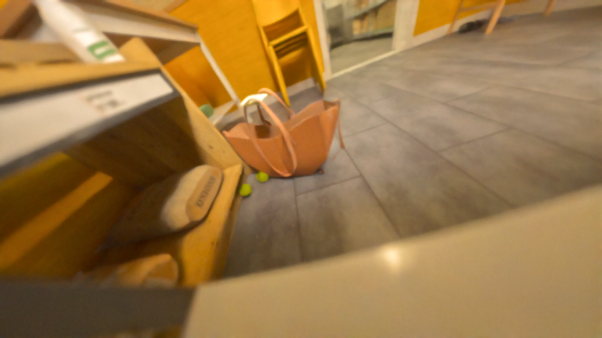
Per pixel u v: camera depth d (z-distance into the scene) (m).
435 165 0.445
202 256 0.392
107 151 0.557
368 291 0.139
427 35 1.453
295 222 0.477
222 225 0.465
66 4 0.328
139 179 0.697
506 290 0.107
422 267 0.137
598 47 0.552
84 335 0.099
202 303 0.183
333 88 1.371
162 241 0.497
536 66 0.607
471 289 0.115
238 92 1.651
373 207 0.422
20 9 0.302
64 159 0.532
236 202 0.619
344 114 0.905
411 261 0.143
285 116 1.260
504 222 0.137
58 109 0.191
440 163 0.444
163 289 0.161
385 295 0.132
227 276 0.422
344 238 0.389
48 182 0.478
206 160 0.670
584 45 0.593
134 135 0.527
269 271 0.393
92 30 0.273
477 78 0.698
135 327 0.128
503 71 0.666
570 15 0.859
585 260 0.100
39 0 0.222
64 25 0.242
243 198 0.659
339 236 0.398
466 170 0.399
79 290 0.105
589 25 0.697
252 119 1.572
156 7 1.069
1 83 0.146
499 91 0.577
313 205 0.501
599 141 0.320
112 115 0.258
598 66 0.481
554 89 0.482
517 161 0.364
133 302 0.133
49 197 0.471
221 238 0.475
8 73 0.152
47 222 0.452
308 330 0.133
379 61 1.530
